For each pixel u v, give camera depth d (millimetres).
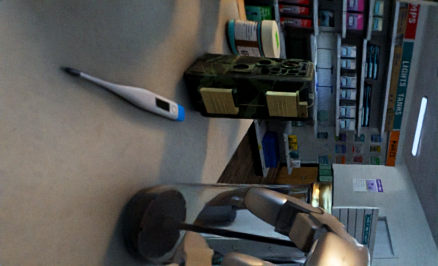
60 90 187
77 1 201
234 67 346
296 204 201
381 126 3729
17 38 166
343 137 3865
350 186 5733
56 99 185
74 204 196
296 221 194
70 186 193
